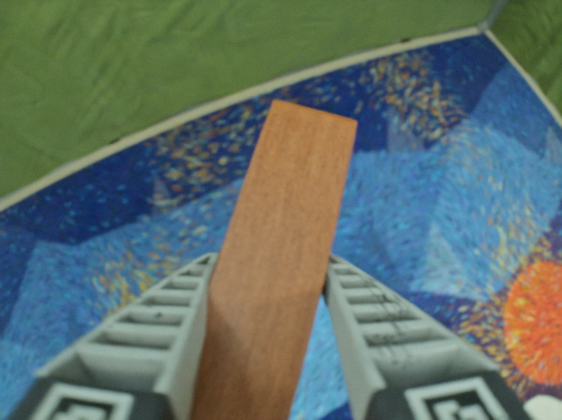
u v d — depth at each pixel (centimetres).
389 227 50.2
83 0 30.6
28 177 51.8
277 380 9.0
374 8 52.5
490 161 54.1
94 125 50.5
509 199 51.6
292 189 11.2
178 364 6.3
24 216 51.6
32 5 27.6
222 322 9.5
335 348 44.3
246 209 10.8
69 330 44.9
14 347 43.5
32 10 28.1
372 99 58.5
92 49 37.1
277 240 10.5
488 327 44.4
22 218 51.5
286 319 9.6
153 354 6.5
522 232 49.5
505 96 59.5
